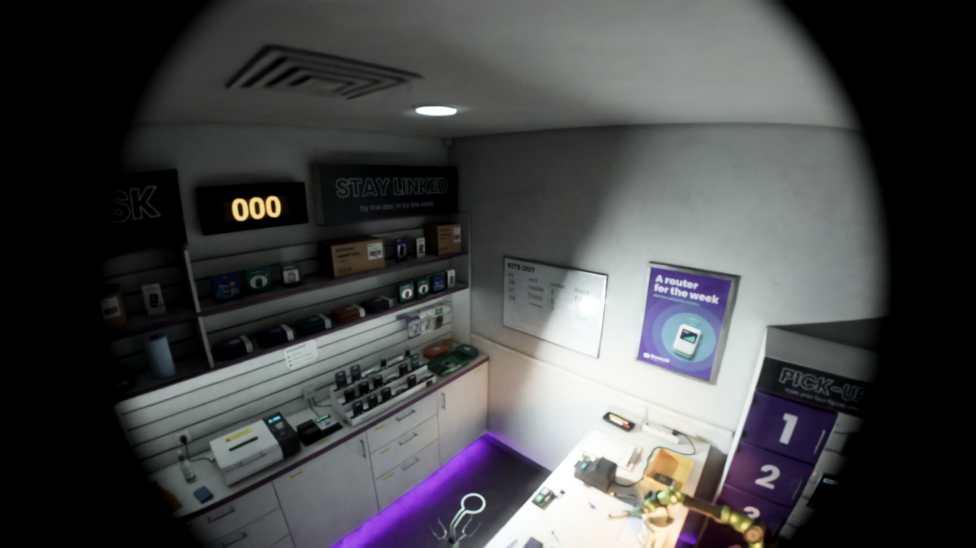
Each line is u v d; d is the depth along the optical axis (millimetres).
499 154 2529
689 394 1987
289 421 2136
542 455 2861
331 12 581
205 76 867
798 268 1522
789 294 1567
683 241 1856
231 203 1693
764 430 1404
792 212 1496
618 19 611
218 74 869
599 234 2163
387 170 2347
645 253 2004
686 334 1930
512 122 1974
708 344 1860
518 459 3050
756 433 1428
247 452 1690
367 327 2547
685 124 1724
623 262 2100
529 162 2381
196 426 1751
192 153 1561
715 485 1964
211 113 1401
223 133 1651
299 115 1639
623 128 1935
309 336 1998
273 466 1766
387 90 1157
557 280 2413
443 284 2817
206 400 1782
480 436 3176
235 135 1698
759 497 1451
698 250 1814
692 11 543
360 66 878
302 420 2155
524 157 2398
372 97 1319
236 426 1931
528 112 1651
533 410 2823
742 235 1661
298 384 2209
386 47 783
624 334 2187
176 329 1623
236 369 1893
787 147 1453
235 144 1708
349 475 2118
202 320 1548
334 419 2121
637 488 1671
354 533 2294
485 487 2750
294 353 2155
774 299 1616
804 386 1275
